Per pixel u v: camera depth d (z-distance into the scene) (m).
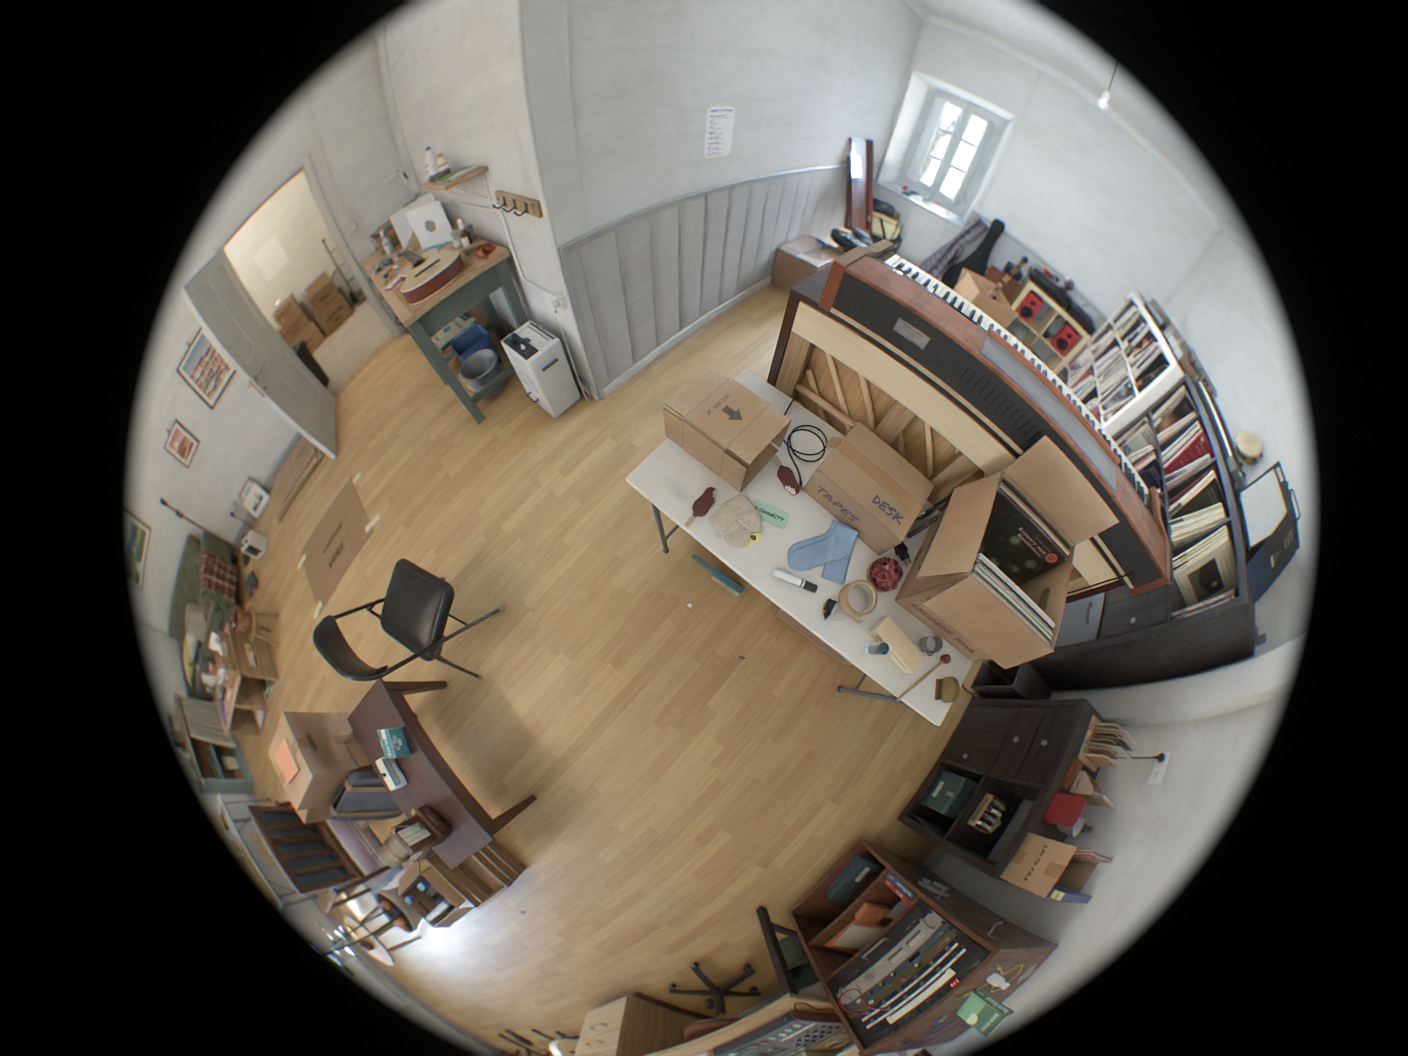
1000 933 0.299
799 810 1.265
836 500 0.952
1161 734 0.443
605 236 1.215
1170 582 0.606
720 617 1.600
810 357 1.097
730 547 0.962
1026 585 0.821
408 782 0.749
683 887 1.064
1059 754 0.730
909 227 2.720
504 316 2.069
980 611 0.661
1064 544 0.696
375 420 1.865
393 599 1.074
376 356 2.121
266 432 1.317
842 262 0.707
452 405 1.941
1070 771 0.660
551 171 0.797
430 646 1.006
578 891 0.988
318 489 1.610
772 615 1.620
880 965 0.417
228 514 1.057
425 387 1.993
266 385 0.912
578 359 1.784
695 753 1.355
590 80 0.558
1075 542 0.677
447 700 1.300
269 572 1.286
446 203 1.267
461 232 1.186
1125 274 1.313
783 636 1.586
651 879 1.070
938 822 1.183
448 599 1.129
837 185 2.164
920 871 0.926
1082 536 0.650
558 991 0.549
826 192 2.147
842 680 1.520
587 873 1.045
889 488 0.917
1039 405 0.608
